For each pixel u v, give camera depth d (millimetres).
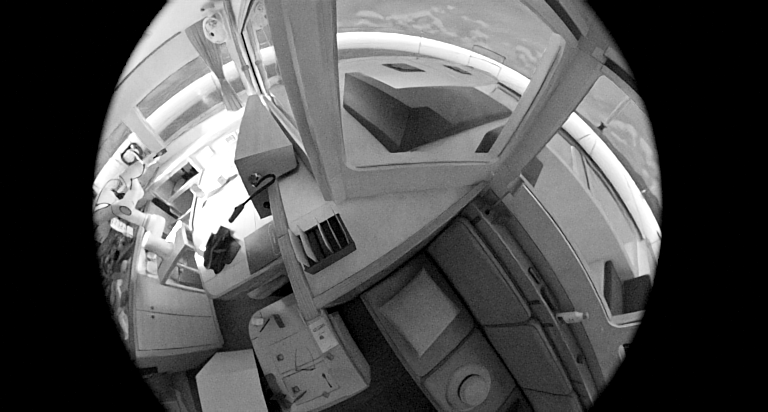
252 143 469
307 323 781
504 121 1154
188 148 798
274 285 815
